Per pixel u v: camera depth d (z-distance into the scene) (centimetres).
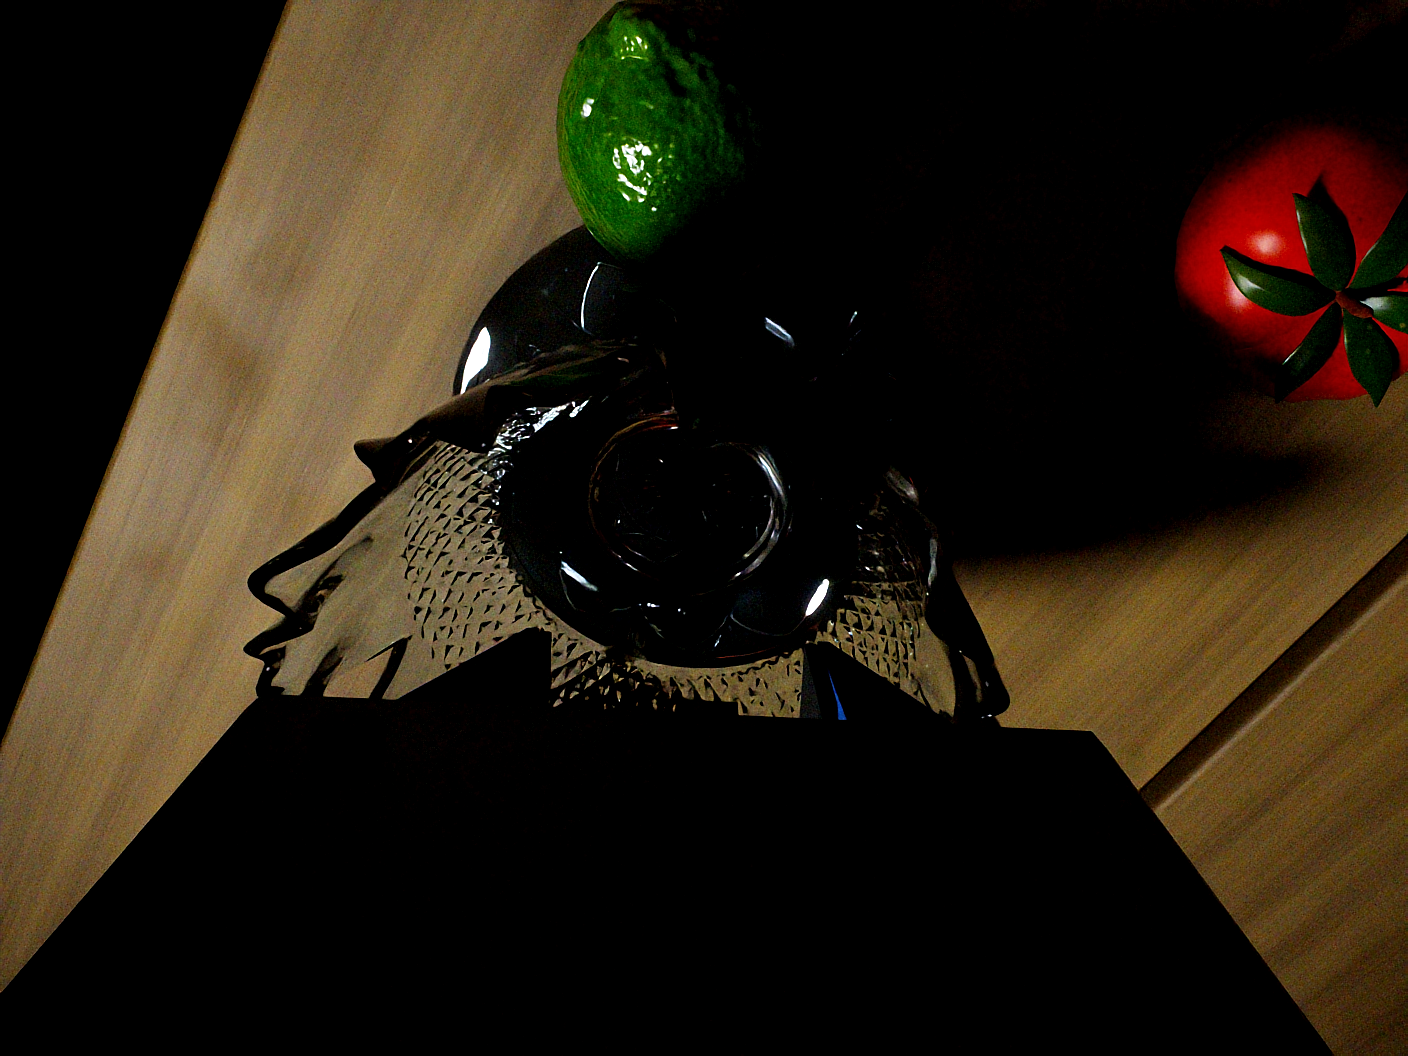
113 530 39.1
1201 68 29.4
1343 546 34.7
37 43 122.2
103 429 142.1
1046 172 30.9
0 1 120.7
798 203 27.3
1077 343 32.9
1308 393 28.8
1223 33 29.0
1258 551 35.1
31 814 45.3
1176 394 33.2
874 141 31.0
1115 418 33.7
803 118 26.7
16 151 127.6
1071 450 34.3
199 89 122.5
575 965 8.7
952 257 32.2
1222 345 28.8
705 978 8.4
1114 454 34.2
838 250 32.4
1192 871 10.4
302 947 8.8
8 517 149.0
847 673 20.2
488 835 10.4
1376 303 27.1
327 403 36.1
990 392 33.8
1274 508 34.4
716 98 25.6
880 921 9.5
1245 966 9.2
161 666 41.4
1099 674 37.6
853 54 30.1
